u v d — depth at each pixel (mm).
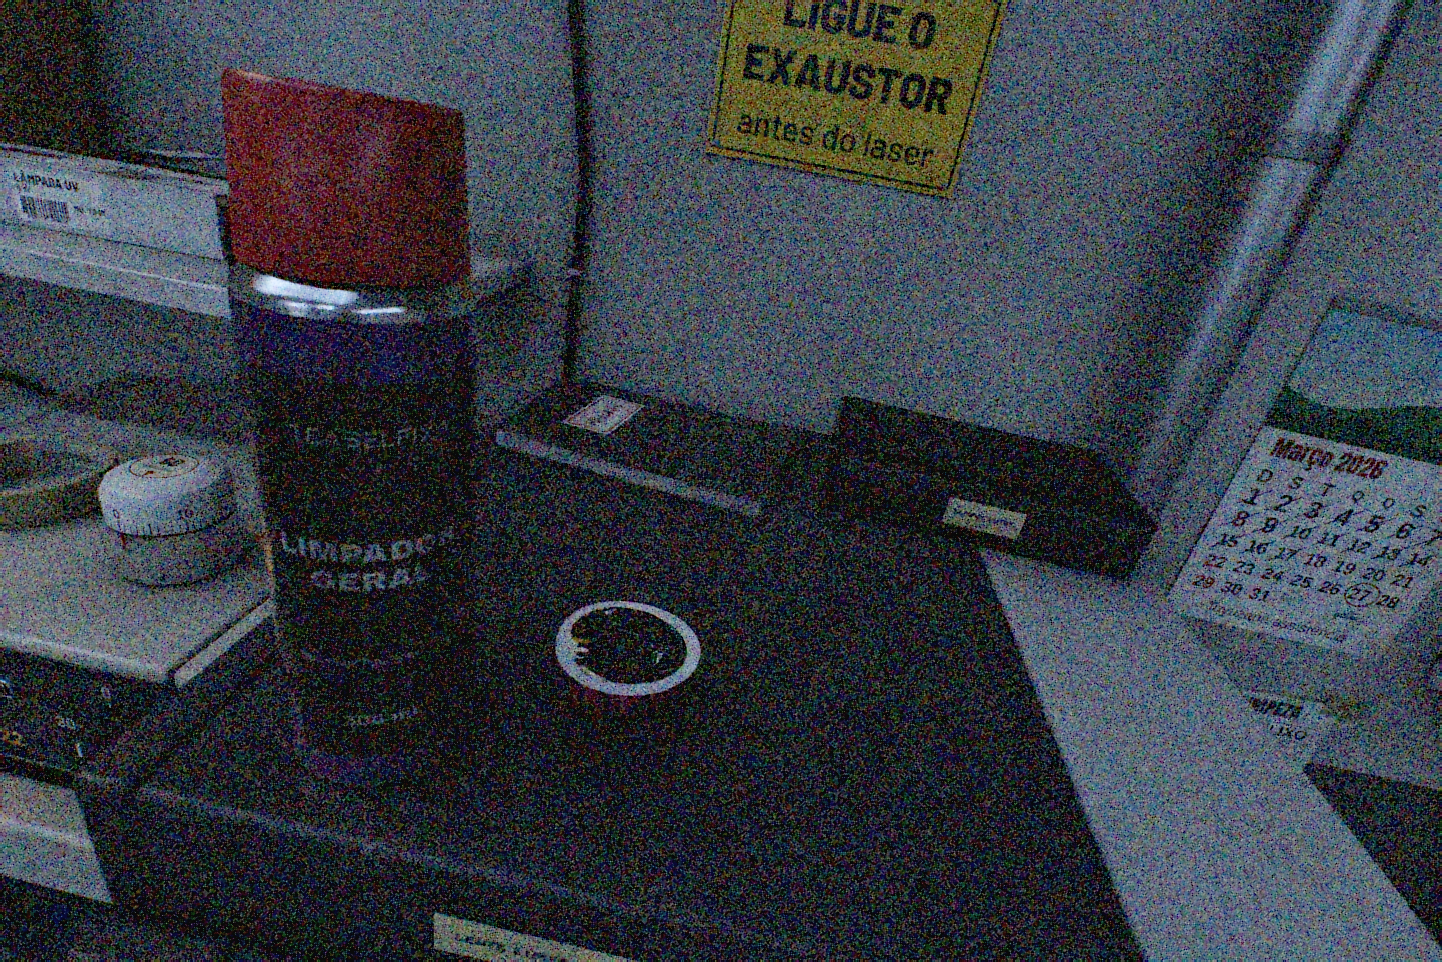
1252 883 246
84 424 553
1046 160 534
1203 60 496
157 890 228
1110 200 540
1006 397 613
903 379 618
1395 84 488
